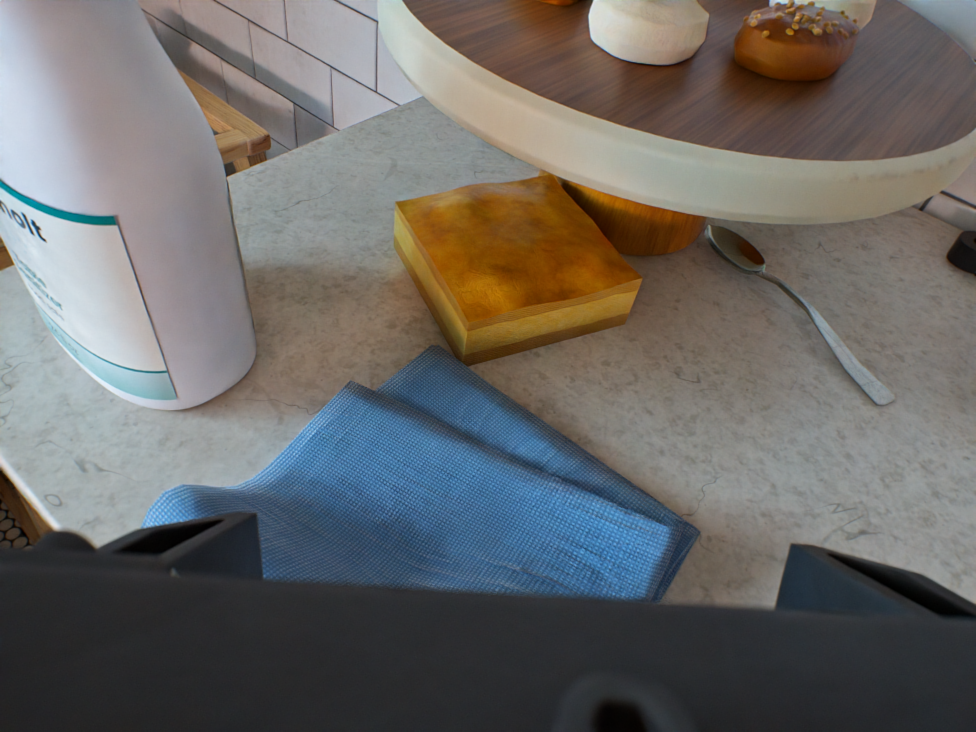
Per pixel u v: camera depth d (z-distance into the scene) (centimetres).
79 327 24.1
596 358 32.5
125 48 18.8
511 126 25.0
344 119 82.4
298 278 33.5
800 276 39.2
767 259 39.9
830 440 30.9
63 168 19.0
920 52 32.5
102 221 19.9
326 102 83.0
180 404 26.5
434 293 31.9
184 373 25.4
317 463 25.6
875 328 36.8
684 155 23.2
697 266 38.5
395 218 34.6
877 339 36.2
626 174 24.1
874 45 32.3
